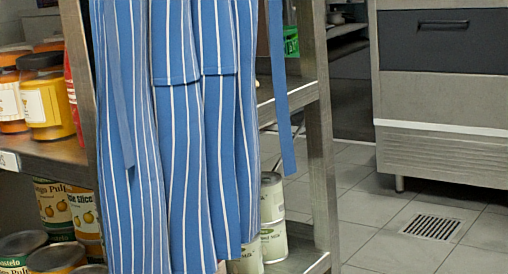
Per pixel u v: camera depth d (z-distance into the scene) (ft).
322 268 3.758
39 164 2.596
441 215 7.701
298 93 3.344
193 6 2.384
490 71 6.964
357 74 16.639
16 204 4.059
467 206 7.877
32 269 3.137
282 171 9.859
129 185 2.199
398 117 7.845
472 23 6.928
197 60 2.437
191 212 2.443
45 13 11.638
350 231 7.532
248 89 2.677
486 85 7.033
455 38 7.100
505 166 7.183
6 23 13.041
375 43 7.735
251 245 3.488
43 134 2.769
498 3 6.682
